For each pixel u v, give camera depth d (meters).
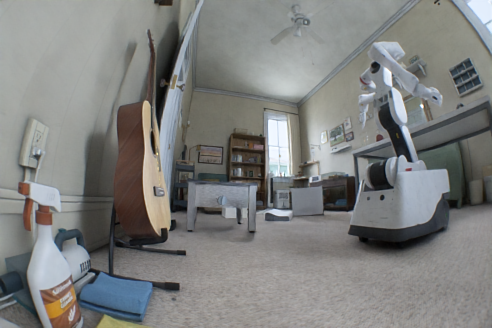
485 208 0.538
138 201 0.411
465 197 1.027
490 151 0.720
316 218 2.216
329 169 3.919
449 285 0.176
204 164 4.364
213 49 3.352
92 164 0.558
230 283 0.479
